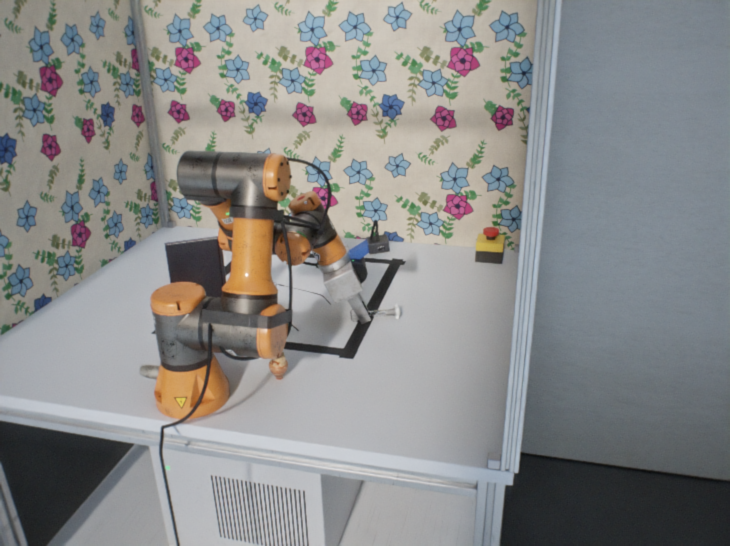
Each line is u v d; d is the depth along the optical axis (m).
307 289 1.578
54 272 1.546
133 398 1.178
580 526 1.925
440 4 1.574
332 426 1.095
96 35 1.616
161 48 1.788
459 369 1.246
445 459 1.014
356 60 1.676
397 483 1.058
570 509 1.989
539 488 2.076
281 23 1.683
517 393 0.927
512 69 1.594
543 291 1.969
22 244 1.437
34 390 1.204
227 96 1.798
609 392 2.045
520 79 1.598
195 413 1.118
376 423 1.100
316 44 1.683
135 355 1.314
